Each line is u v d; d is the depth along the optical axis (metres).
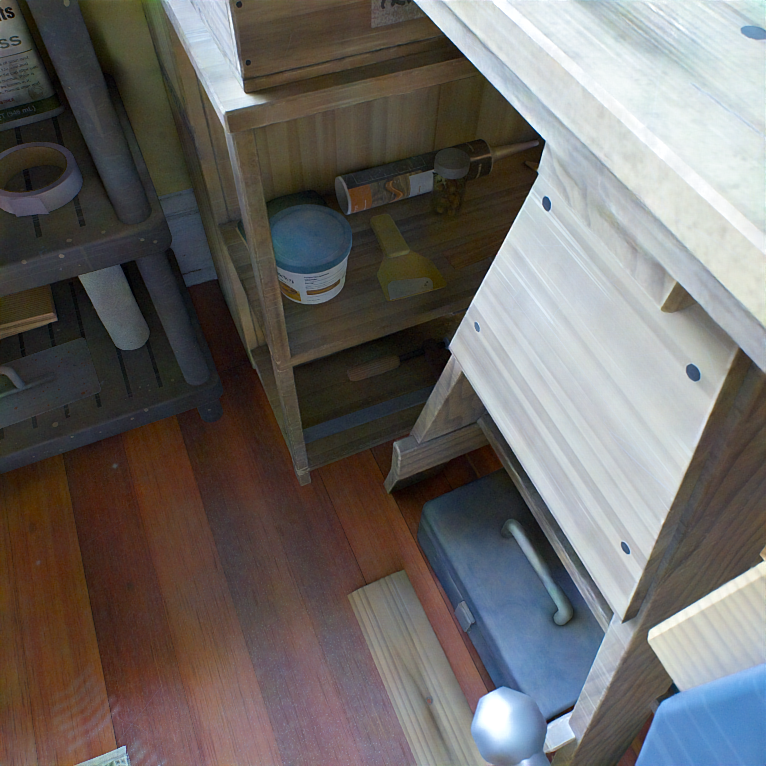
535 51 0.195
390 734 0.789
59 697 0.805
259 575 0.896
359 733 0.789
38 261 0.654
